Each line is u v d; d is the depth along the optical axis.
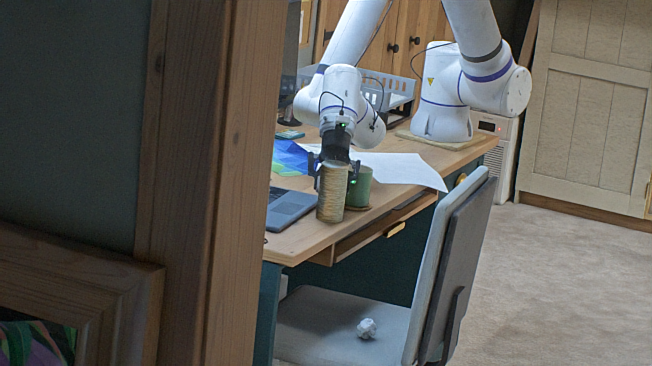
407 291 4.583
